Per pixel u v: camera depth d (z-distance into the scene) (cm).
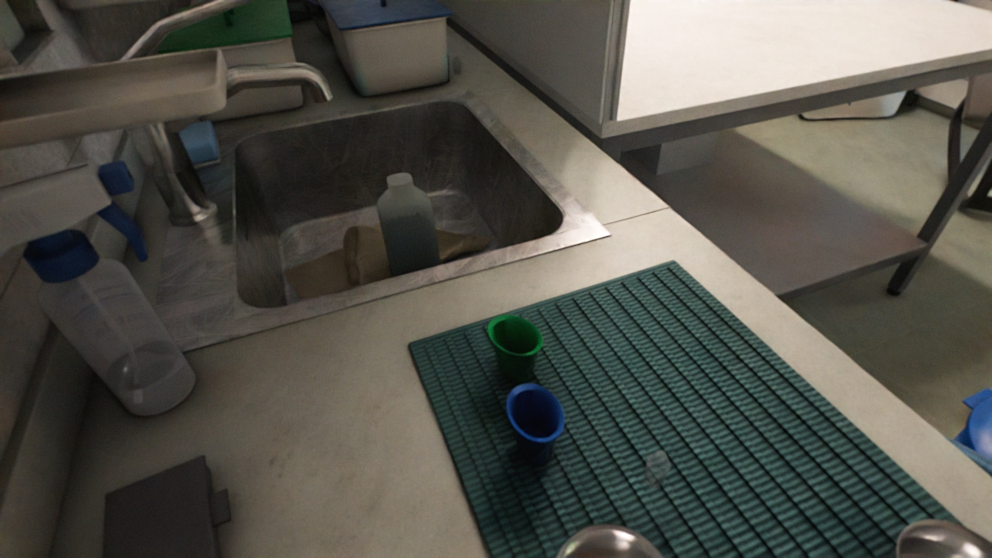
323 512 34.5
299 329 47.5
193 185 59.0
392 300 50.2
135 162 68.3
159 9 111.8
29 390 36.6
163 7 116.3
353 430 39.3
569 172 68.0
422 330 47.1
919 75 112.8
